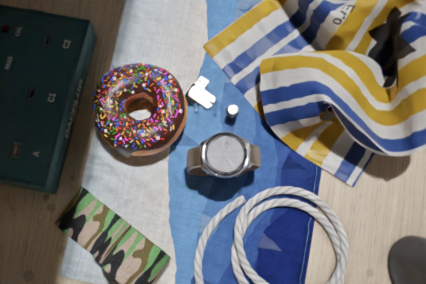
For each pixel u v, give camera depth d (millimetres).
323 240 580
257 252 574
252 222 581
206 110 609
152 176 590
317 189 592
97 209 578
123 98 570
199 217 581
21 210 578
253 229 579
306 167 598
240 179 592
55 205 581
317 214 577
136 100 610
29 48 574
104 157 594
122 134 551
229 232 578
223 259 571
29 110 558
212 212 583
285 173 595
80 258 567
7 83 564
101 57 623
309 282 569
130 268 514
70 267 564
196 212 582
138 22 634
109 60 622
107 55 624
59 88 564
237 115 609
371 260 576
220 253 572
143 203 583
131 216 579
